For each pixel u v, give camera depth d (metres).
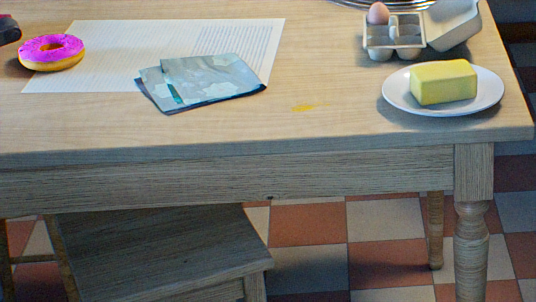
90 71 1.834
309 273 2.618
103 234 1.961
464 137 1.648
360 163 1.711
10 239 2.766
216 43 1.936
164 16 2.050
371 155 1.706
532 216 2.833
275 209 2.875
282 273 2.619
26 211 1.693
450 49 1.905
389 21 1.920
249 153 1.625
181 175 1.690
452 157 1.722
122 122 1.670
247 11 2.071
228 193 1.713
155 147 1.606
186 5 2.100
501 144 3.179
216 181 1.701
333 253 2.691
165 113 1.696
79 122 1.671
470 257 1.813
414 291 2.550
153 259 1.889
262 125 1.657
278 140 1.620
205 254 1.901
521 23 3.839
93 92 1.763
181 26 2.006
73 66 1.852
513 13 3.833
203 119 1.676
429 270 2.624
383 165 1.716
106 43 1.938
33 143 1.613
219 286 1.897
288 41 1.942
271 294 2.546
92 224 1.990
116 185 1.687
